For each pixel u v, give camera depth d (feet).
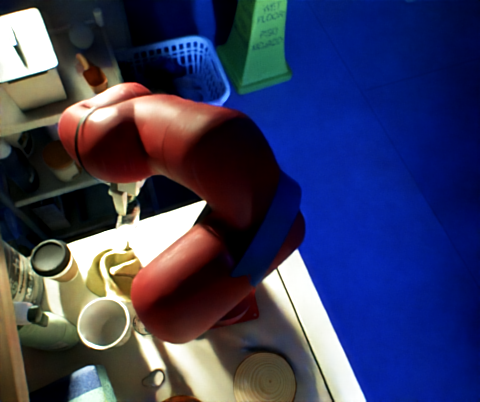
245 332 2.605
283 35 6.411
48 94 3.335
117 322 2.555
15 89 3.141
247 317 2.623
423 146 6.800
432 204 6.374
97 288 2.627
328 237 6.029
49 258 2.358
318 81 7.196
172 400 2.300
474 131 7.000
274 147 6.586
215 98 6.523
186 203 6.085
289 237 1.251
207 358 2.527
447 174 6.614
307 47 7.498
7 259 2.151
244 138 1.107
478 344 5.559
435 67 7.524
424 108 7.123
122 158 1.349
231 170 1.099
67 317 2.565
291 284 2.748
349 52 7.522
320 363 2.560
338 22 7.809
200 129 1.096
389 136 6.832
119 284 2.658
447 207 6.371
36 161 4.488
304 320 2.659
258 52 6.481
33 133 4.625
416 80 7.366
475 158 6.778
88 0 5.458
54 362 2.457
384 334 5.523
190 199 6.116
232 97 6.924
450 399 5.253
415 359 5.421
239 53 6.676
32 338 2.089
